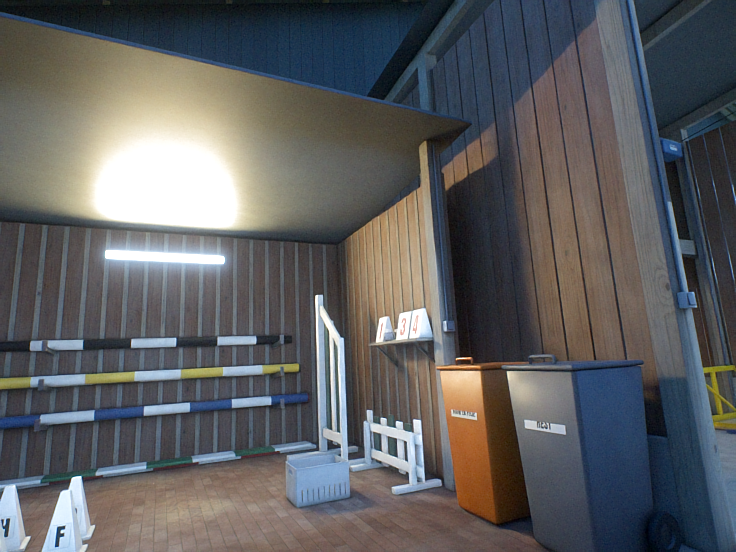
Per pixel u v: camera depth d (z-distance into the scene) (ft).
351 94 10.177
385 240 15.016
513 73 11.287
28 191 12.876
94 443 14.191
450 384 9.439
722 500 6.905
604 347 8.683
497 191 11.668
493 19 12.084
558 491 6.894
